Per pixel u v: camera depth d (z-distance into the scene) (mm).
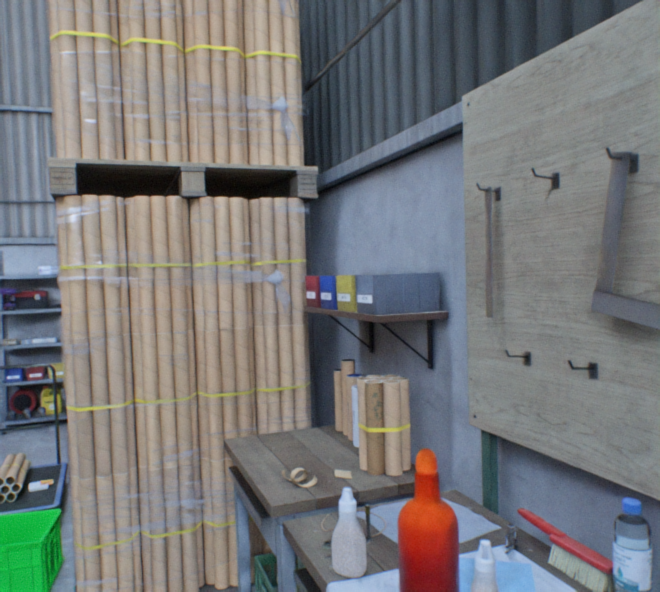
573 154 1214
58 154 2266
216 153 2423
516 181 1386
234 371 2466
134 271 2359
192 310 2458
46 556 2771
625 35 1080
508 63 1539
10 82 5983
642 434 1086
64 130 2224
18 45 5981
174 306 2371
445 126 1742
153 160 2335
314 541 1424
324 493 1734
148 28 2309
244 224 2471
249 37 2501
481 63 1649
